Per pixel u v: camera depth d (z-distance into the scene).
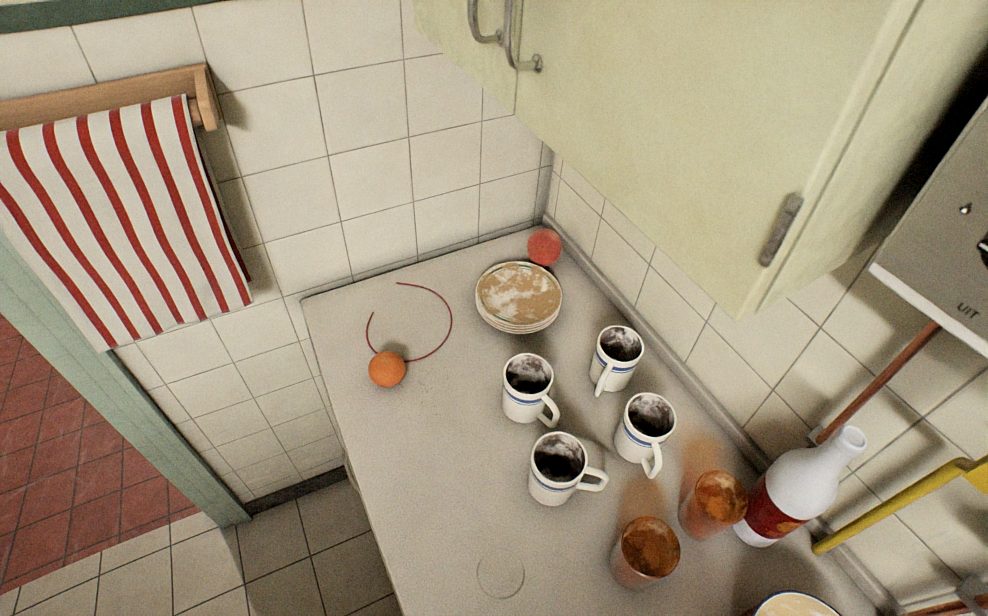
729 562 0.634
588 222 1.036
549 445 0.714
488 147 1.008
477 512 0.688
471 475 0.731
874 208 0.321
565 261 1.104
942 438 0.479
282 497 1.446
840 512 0.621
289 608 1.248
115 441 1.573
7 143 0.527
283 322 1.028
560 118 0.437
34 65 0.558
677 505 0.699
